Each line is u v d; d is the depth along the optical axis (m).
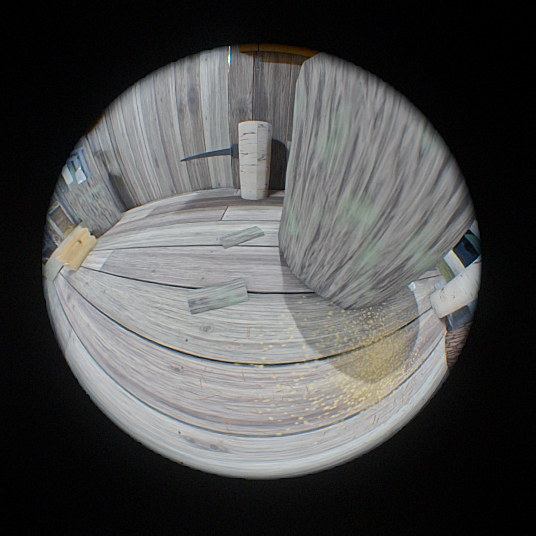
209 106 0.261
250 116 0.336
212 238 0.352
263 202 0.537
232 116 0.330
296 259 0.246
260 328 0.195
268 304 0.225
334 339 0.174
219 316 0.205
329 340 0.174
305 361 0.164
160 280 0.245
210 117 0.316
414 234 0.062
